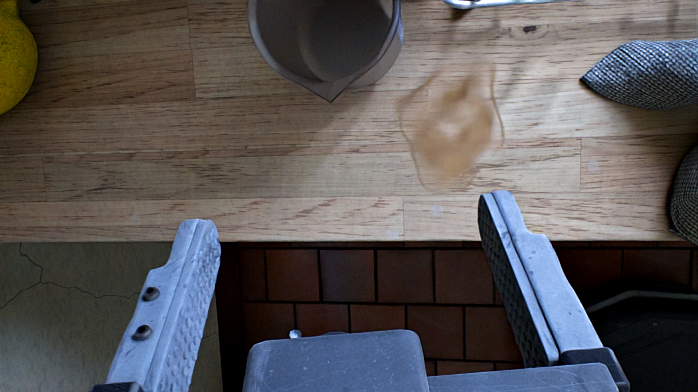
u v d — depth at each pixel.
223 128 0.441
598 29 0.382
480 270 1.336
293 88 0.426
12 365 0.680
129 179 0.462
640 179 0.392
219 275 1.318
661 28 0.375
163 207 0.461
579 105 0.392
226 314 1.357
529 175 0.405
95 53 0.450
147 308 0.153
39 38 0.456
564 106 0.394
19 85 0.427
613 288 1.192
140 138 0.455
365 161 0.425
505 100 0.400
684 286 1.167
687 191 0.367
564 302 0.139
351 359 0.090
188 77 0.439
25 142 0.474
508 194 0.181
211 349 1.266
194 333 0.162
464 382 0.109
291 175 0.437
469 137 0.408
